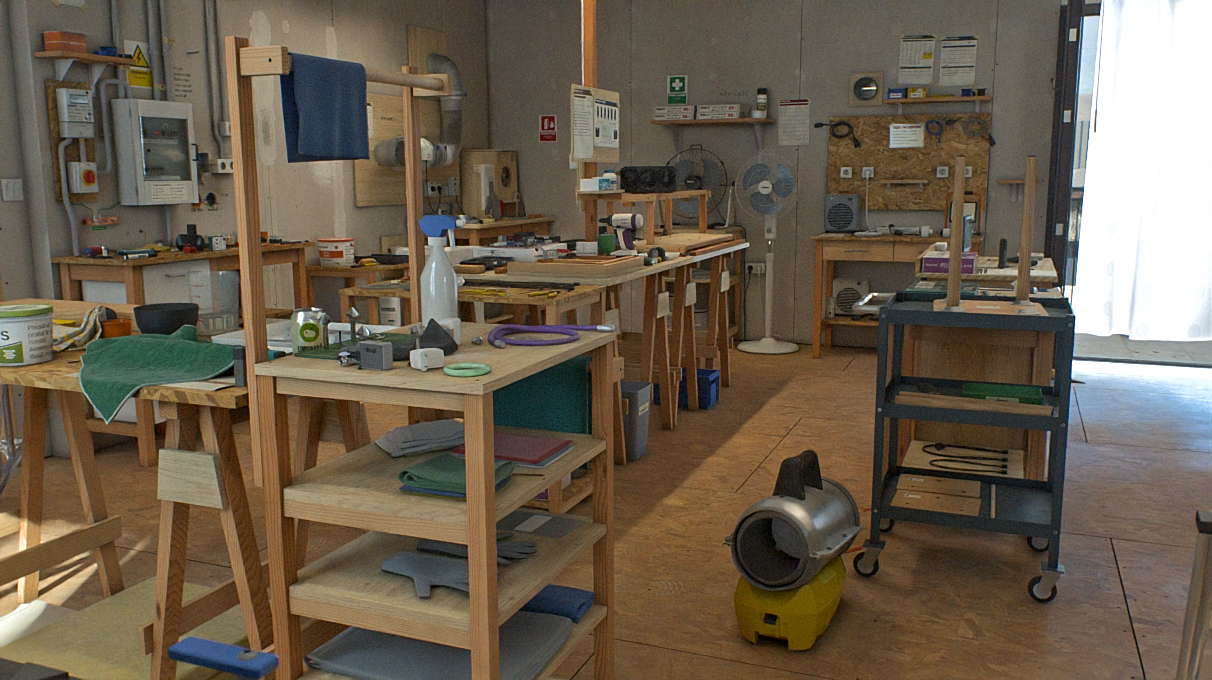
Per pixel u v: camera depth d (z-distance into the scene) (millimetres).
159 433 4568
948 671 2367
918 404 2848
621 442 4016
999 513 2869
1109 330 5922
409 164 2104
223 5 4835
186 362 1926
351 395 1636
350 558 1881
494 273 3794
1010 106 6123
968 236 4525
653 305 4274
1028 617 2651
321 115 1702
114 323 2251
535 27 7241
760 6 6606
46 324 2034
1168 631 2566
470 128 7260
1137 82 5745
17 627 2576
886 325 2780
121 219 4356
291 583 1761
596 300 3489
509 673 1776
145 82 4431
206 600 2152
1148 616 2653
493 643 1613
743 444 4347
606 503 2048
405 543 1955
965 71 6188
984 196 6237
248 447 4344
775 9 6572
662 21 6875
